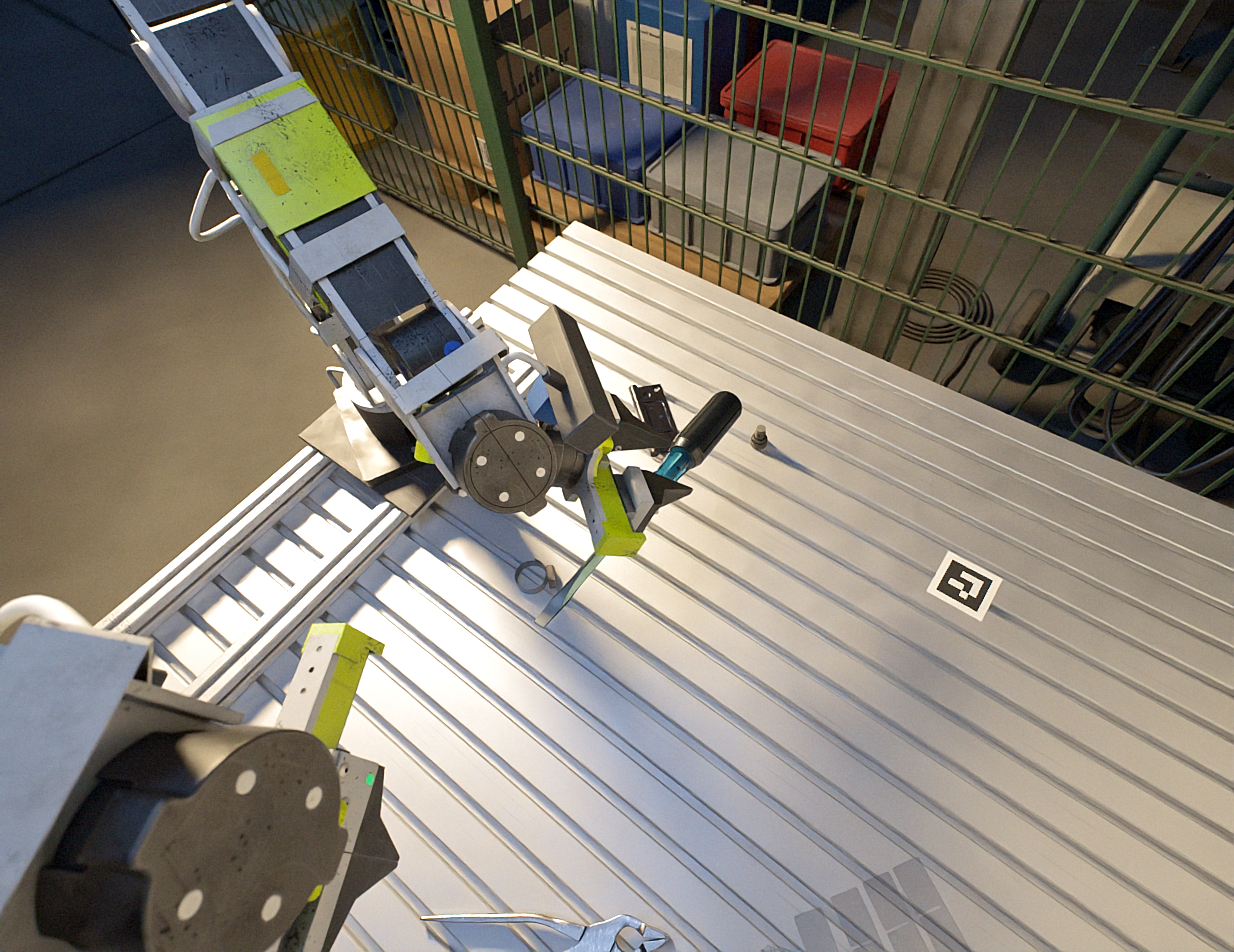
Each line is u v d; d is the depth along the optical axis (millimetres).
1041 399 1726
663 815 618
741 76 1980
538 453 448
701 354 903
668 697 670
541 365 457
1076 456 782
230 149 435
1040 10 2605
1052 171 2158
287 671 708
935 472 794
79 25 2953
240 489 1733
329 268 449
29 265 2211
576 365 474
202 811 195
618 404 601
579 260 1002
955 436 805
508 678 689
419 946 581
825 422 827
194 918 193
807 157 1219
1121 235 1431
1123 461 1430
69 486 1768
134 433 1845
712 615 710
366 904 599
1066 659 668
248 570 771
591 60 2173
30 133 2576
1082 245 1988
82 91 2707
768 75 1975
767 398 851
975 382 1766
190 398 1898
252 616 743
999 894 577
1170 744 628
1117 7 2569
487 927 584
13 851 174
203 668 716
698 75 1991
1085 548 725
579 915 585
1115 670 662
